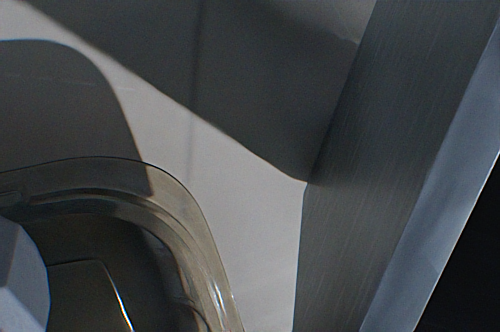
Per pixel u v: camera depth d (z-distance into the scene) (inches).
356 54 12.00
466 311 11.77
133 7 11.92
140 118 12.80
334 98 12.66
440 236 7.34
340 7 11.95
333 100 12.67
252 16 12.01
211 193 13.46
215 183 13.37
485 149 6.92
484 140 6.88
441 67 7.53
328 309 9.29
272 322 14.73
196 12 11.97
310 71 12.44
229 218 13.69
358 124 10.47
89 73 12.42
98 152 13.08
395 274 7.53
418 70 8.30
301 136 12.97
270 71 12.44
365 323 7.80
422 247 7.39
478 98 6.69
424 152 7.33
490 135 6.86
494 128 6.83
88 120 12.81
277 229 13.80
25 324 3.30
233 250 14.00
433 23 8.24
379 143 9.08
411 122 8.02
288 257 14.07
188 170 13.25
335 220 10.22
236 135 12.96
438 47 7.81
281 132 12.94
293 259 14.09
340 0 11.90
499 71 6.58
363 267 8.30
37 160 13.14
